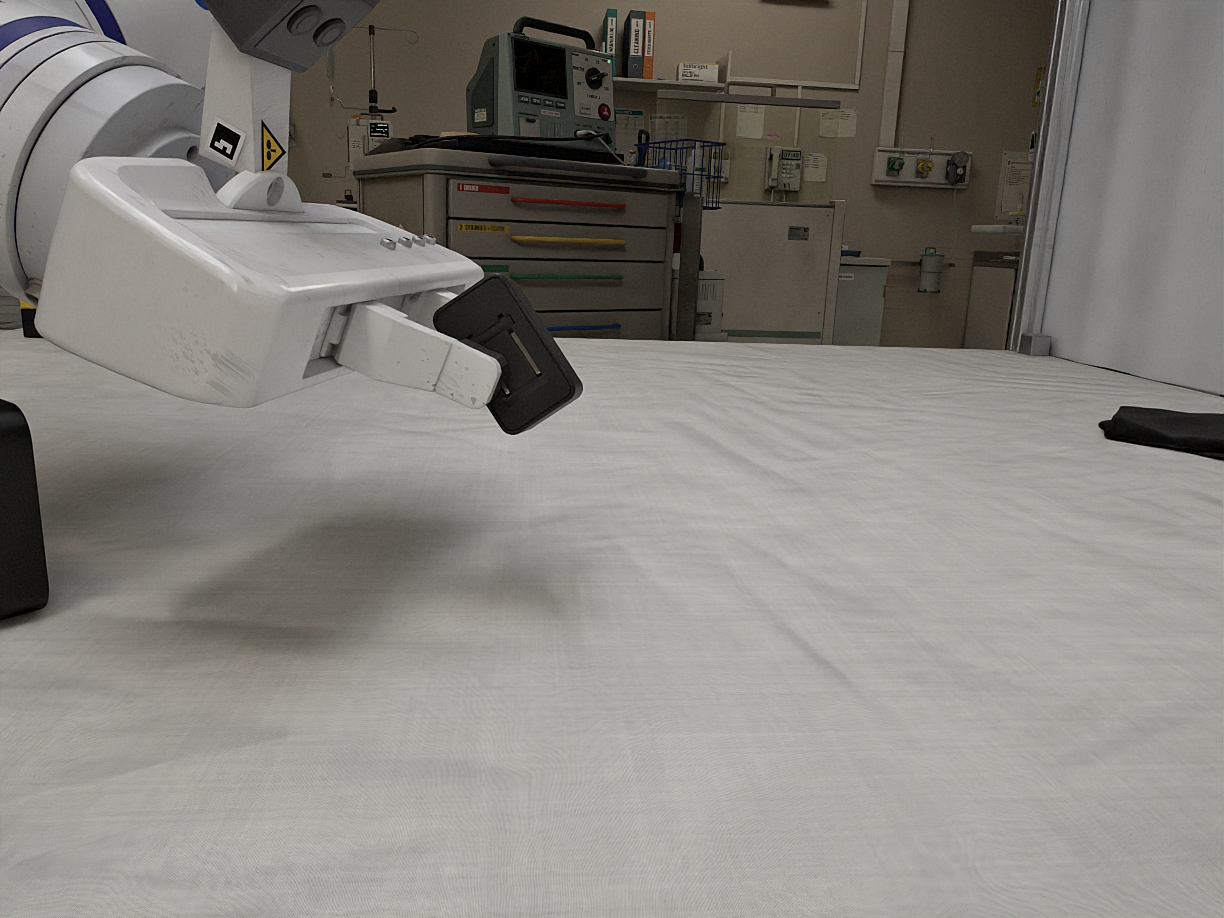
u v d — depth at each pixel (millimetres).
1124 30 1071
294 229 323
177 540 387
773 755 243
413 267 335
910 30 4922
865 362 1065
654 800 221
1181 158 973
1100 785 235
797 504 477
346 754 236
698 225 2314
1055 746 253
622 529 425
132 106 293
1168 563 407
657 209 2309
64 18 317
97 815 208
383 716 255
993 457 602
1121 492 526
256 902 183
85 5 348
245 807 213
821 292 3510
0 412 290
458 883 191
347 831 206
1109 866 204
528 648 300
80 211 233
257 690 266
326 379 283
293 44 305
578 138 2138
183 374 233
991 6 4943
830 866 200
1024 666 301
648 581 362
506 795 221
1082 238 1151
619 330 2321
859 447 616
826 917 185
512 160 1993
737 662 296
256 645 294
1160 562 408
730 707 267
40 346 933
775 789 228
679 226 2686
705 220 3391
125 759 230
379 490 472
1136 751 252
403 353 288
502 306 306
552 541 404
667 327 2432
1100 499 509
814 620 331
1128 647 318
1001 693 282
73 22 317
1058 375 1018
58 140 283
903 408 772
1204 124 942
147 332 232
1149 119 1033
